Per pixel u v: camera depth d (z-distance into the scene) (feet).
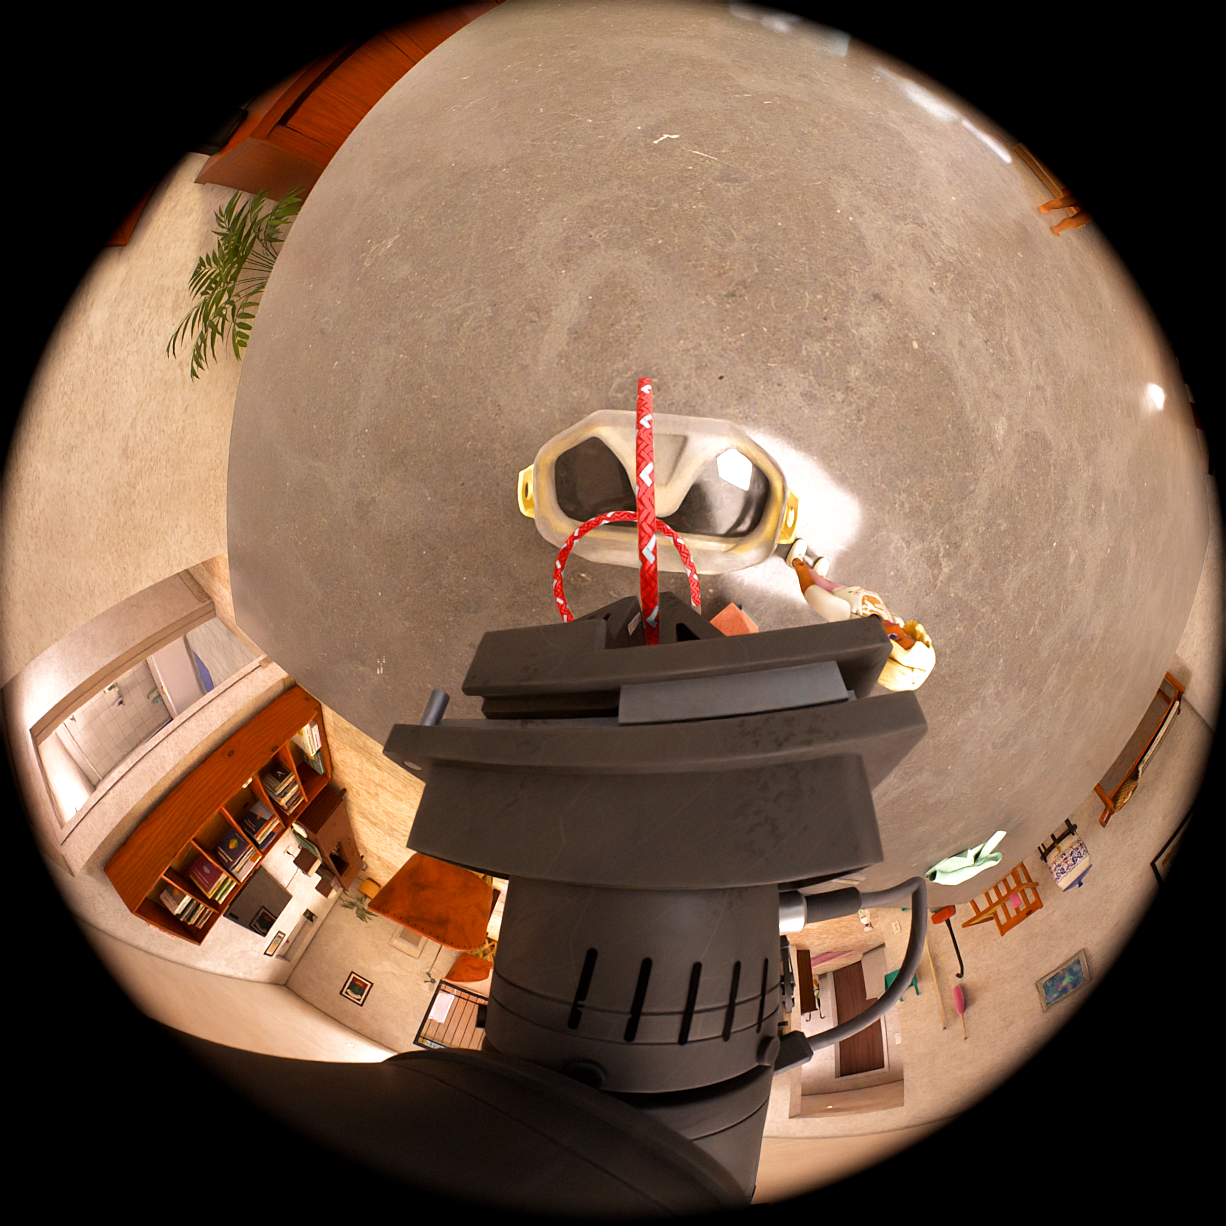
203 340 1.064
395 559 0.886
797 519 0.586
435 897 4.537
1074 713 0.666
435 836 0.170
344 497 0.838
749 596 0.771
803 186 0.357
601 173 0.424
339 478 0.817
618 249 0.516
